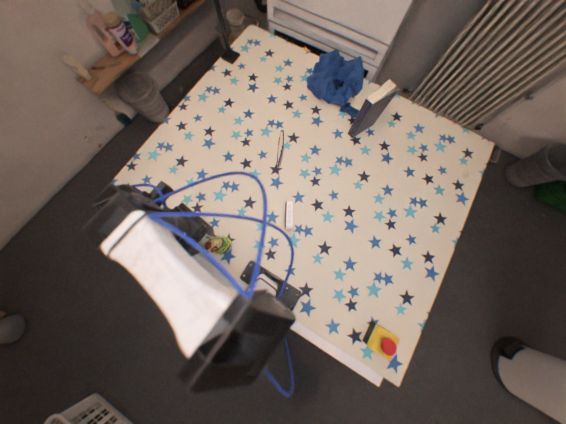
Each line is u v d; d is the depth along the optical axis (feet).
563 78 3.910
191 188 2.280
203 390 0.576
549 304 4.793
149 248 0.743
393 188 2.316
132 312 4.622
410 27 4.461
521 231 5.213
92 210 5.174
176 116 2.499
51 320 4.550
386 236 2.184
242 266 2.088
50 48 3.754
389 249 2.151
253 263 2.064
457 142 2.474
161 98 5.446
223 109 2.533
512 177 5.409
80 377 4.295
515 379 4.053
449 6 3.871
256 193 2.277
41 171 4.732
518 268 4.987
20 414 4.110
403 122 2.529
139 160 2.352
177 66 6.075
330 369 4.413
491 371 4.440
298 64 2.720
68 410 3.653
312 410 4.227
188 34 5.783
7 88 3.581
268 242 2.150
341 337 1.945
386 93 1.924
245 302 0.609
